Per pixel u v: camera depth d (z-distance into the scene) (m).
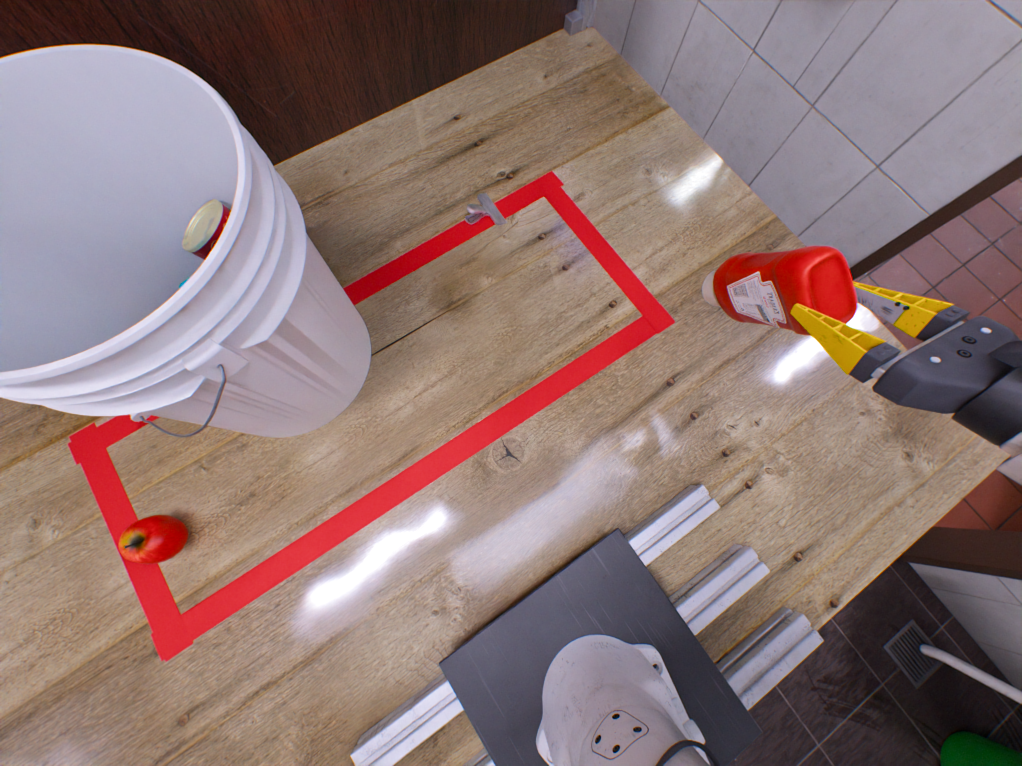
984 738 1.195
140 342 0.278
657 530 0.542
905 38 0.717
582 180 0.739
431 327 0.654
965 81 0.685
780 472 0.608
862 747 1.224
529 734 0.473
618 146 0.761
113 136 0.394
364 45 0.652
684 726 0.436
